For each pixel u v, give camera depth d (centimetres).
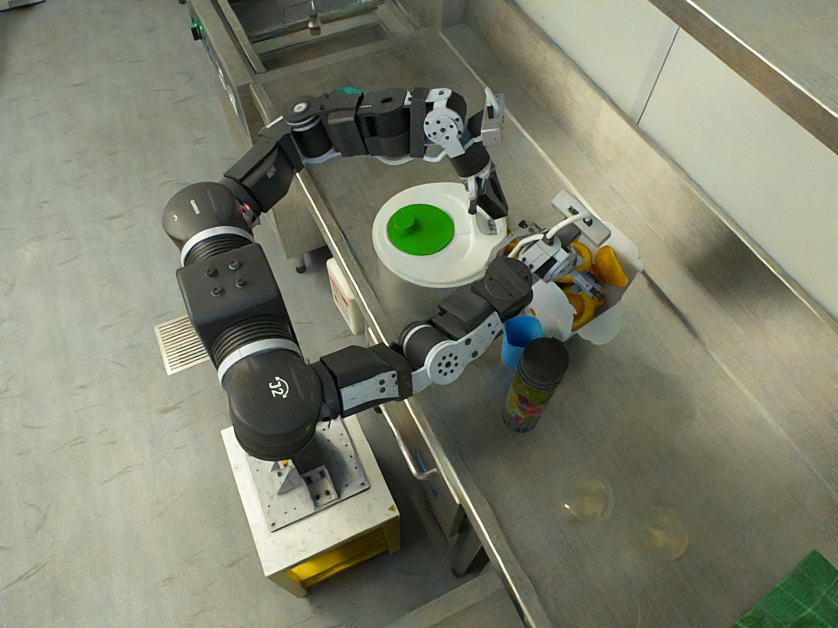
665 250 118.2
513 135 137.8
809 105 53.8
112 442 187.5
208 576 166.6
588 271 96.1
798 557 88.7
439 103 78.6
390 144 83.9
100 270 223.4
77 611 161.9
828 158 84.0
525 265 76.4
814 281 93.5
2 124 266.7
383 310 112.0
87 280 220.9
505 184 129.5
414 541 171.7
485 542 90.5
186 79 283.8
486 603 85.4
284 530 127.8
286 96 145.2
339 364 69.4
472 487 93.1
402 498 178.2
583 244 96.9
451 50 155.1
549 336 108.1
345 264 116.4
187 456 185.1
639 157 116.6
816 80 54.3
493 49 151.5
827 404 97.4
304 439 67.9
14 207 240.2
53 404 194.4
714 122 99.7
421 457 134.7
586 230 76.9
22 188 245.8
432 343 73.9
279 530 127.8
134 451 185.9
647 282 115.5
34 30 304.8
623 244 98.0
